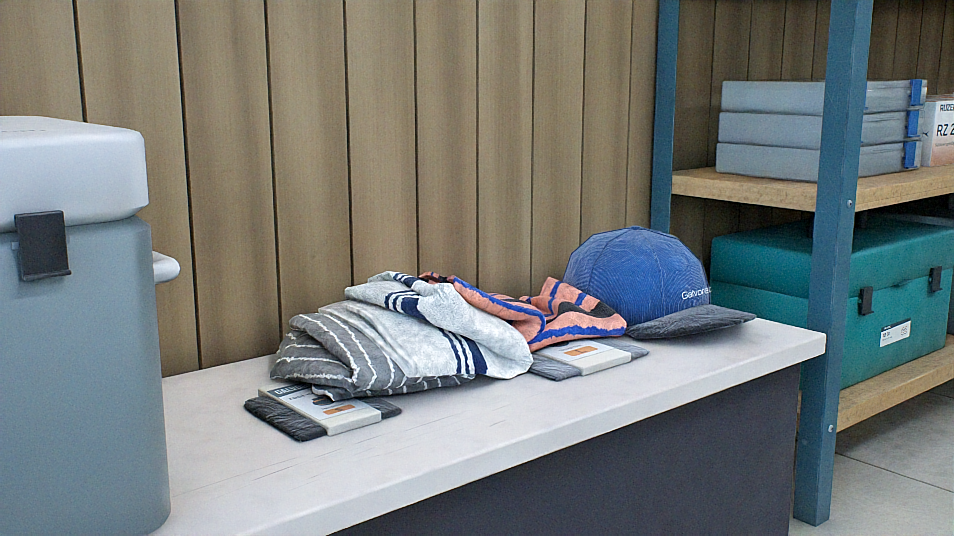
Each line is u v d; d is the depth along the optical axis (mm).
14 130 603
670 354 1031
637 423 954
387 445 788
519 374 966
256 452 775
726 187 1312
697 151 1474
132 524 628
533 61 1225
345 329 916
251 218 1001
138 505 628
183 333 972
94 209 579
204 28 935
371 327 913
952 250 1514
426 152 1135
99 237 583
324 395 876
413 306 899
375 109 1079
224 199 978
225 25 948
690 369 981
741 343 1071
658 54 1366
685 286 1108
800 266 1326
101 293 590
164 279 676
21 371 567
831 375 1235
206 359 994
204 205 965
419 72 1110
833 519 1295
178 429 824
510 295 1264
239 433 815
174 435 811
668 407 932
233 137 973
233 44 957
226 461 758
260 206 1005
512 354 954
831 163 1184
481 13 1155
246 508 678
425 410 867
